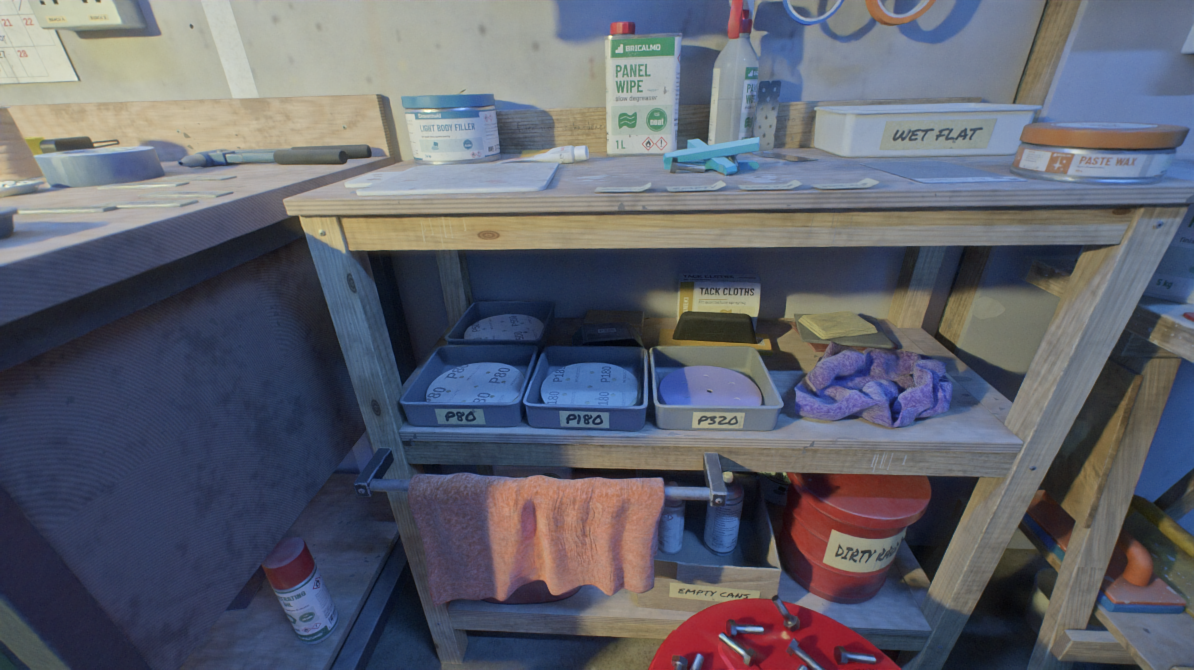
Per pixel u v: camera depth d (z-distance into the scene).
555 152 0.696
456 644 0.913
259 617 0.873
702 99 0.802
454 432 0.672
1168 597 0.745
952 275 0.914
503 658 0.949
